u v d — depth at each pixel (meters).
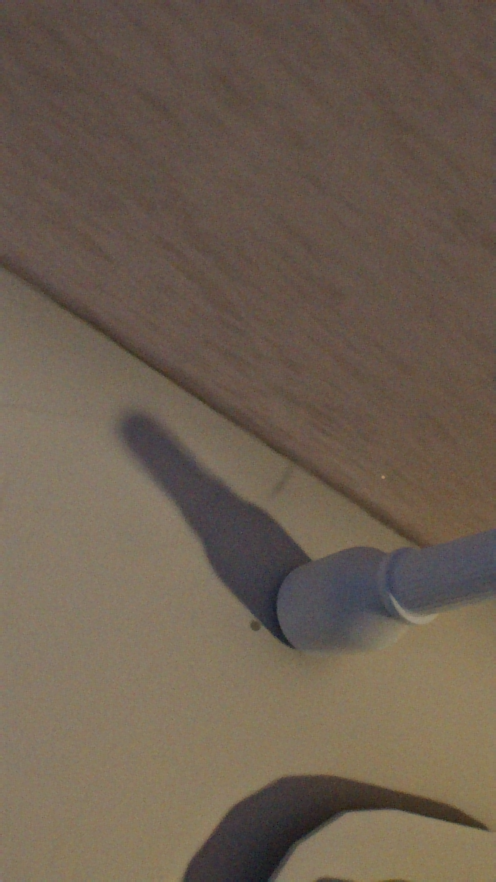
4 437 0.163
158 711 0.156
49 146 0.147
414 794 0.185
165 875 0.143
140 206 0.152
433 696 0.204
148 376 0.195
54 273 0.184
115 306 0.186
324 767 0.174
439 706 0.203
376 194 0.127
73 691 0.148
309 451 0.211
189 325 0.181
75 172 0.151
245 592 0.183
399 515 0.223
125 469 0.178
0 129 0.148
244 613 0.180
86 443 0.175
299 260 0.148
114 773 0.145
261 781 0.163
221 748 0.161
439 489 0.201
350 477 0.215
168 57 0.120
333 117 0.118
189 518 0.183
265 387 0.192
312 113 0.118
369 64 0.108
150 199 0.149
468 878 0.166
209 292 0.167
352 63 0.109
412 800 0.184
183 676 0.163
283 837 0.160
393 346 0.159
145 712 0.155
